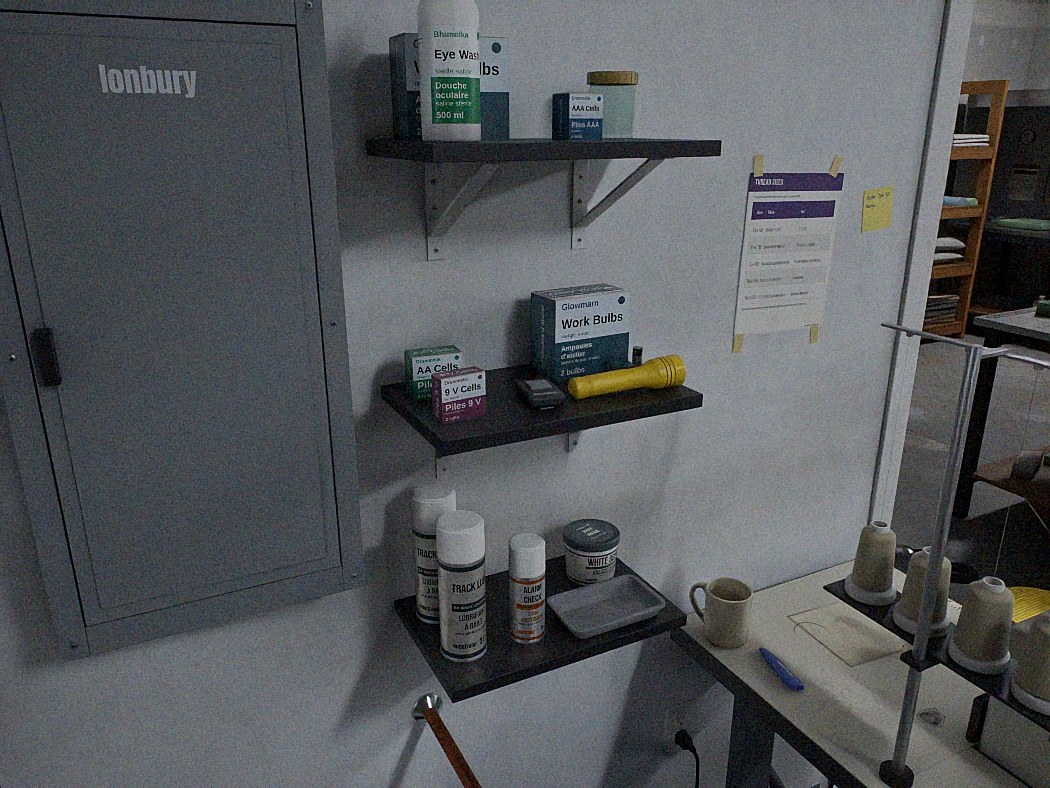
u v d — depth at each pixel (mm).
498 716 1414
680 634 1447
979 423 3330
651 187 1246
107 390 876
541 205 1169
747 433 1497
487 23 1057
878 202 1480
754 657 1365
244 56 844
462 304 1156
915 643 1041
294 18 860
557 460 1314
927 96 1461
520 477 1290
